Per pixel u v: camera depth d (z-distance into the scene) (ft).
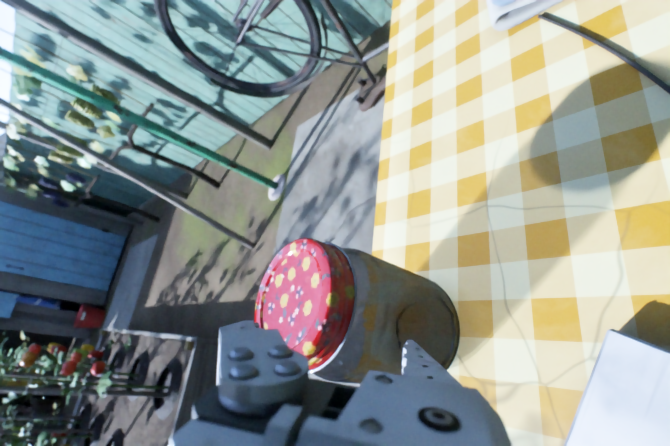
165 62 7.496
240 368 0.255
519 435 0.673
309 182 6.237
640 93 0.719
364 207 4.945
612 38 0.797
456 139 1.025
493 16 1.002
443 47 1.199
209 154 6.127
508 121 0.920
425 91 1.191
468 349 0.798
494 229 0.848
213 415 0.246
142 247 13.497
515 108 0.917
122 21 6.668
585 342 0.647
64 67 8.033
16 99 9.440
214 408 0.254
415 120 1.178
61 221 14.267
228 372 0.258
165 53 7.260
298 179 6.556
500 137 0.921
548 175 0.798
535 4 0.947
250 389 0.242
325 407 0.264
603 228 0.687
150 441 6.135
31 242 13.505
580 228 0.716
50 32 7.118
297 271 0.656
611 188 0.700
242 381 0.245
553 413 0.647
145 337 8.139
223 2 6.028
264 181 6.822
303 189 6.306
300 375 0.260
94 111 6.712
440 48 1.208
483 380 0.753
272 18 6.198
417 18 1.363
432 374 0.360
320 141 6.437
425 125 1.136
